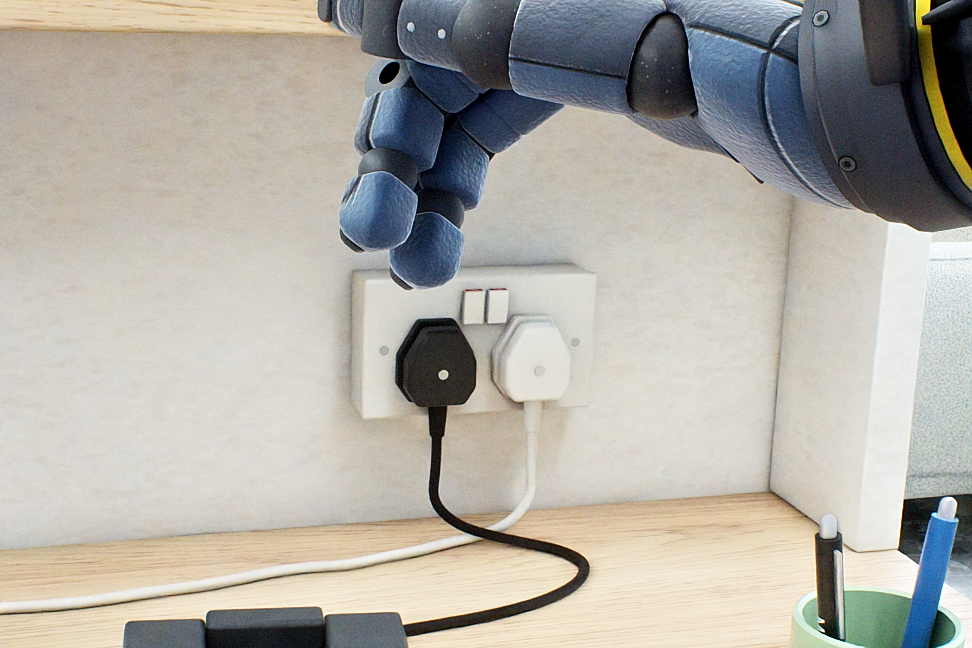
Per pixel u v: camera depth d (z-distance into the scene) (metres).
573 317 1.004
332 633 0.733
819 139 0.339
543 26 0.362
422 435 1.033
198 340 0.974
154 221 0.948
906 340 0.982
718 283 1.069
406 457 1.033
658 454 1.088
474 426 1.042
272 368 0.992
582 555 0.976
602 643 0.870
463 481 1.049
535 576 0.955
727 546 1.013
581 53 0.359
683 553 0.999
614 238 1.039
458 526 0.993
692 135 0.404
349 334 1.001
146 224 0.947
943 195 0.330
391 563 0.966
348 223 0.393
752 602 0.930
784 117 0.345
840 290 1.015
